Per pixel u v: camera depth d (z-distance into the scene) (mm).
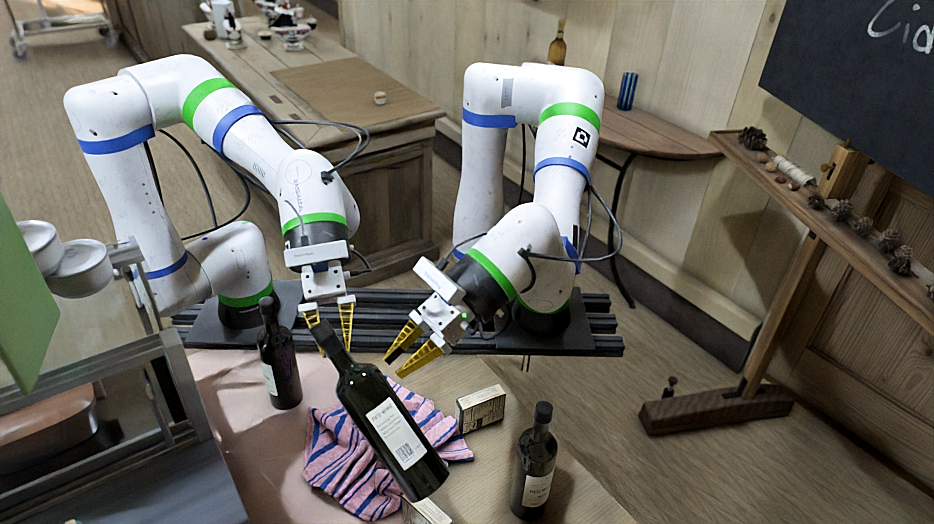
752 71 2071
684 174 2443
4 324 672
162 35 4350
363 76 2875
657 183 2573
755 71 2062
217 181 3612
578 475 1272
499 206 1411
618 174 2744
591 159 1155
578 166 1121
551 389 2402
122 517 811
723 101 2197
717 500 2036
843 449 2223
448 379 1473
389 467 881
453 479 1254
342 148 2418
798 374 2389
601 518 1196
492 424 1370
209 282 1368
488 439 1337
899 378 2079
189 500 834
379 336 1532
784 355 2414
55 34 5688
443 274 865
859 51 1576
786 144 2053
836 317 2196
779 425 2301
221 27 3244
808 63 1753
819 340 2281
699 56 2219
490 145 1307
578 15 2638
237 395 1408
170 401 868
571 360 2534
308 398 1409
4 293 680
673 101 2374
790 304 1956
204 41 3213
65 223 3199
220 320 1538
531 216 914
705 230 2445
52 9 6339
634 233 2779
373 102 2626
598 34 2580
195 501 833
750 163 1857
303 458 1279
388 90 2745
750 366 2172
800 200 1703
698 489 2067
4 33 5655
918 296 1371
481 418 1338
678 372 2503
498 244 906
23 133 4020
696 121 2317
